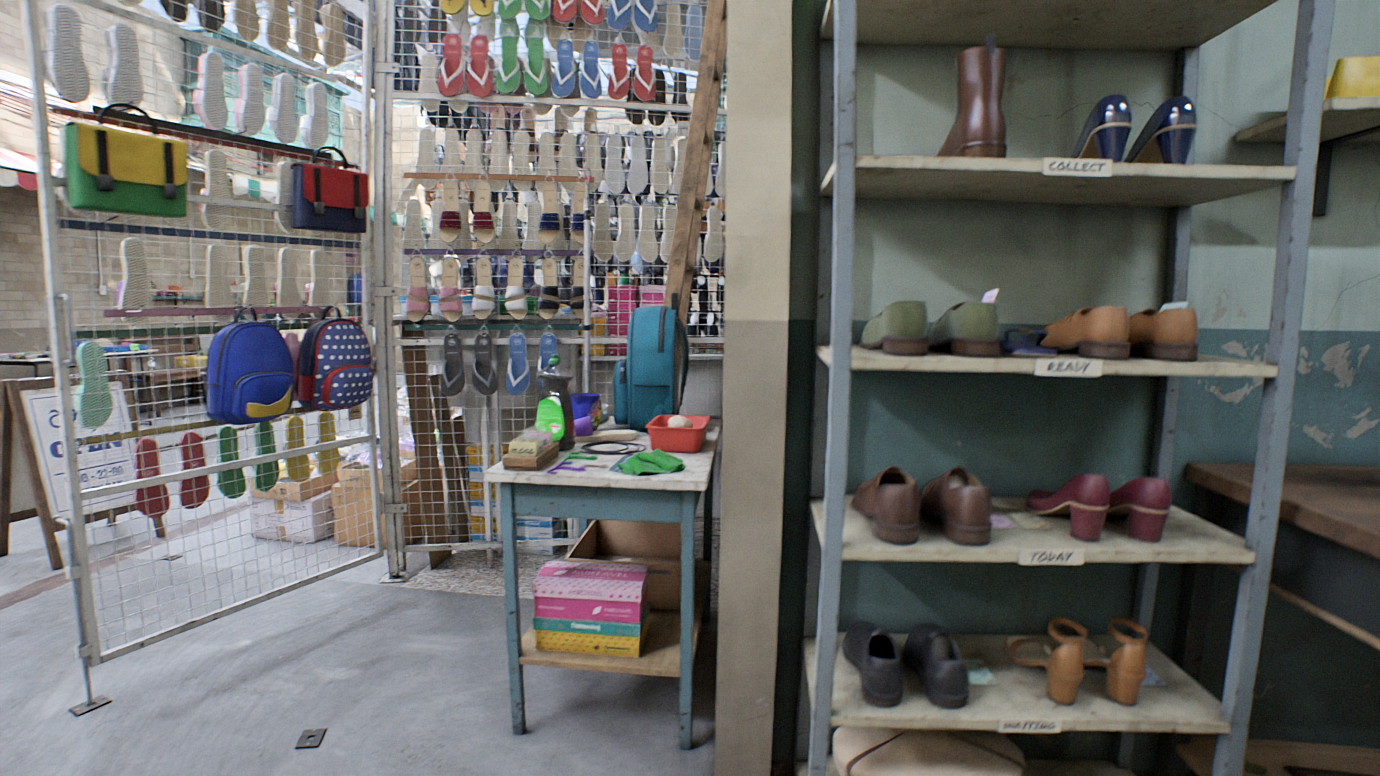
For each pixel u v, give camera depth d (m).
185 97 7.118
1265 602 1.061
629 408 2.179
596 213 2.911
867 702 1.203
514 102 2.743
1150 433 1.380
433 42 2.673
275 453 2.313
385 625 2.403
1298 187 0.989
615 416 2.210
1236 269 1.326
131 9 6.391
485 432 2.880
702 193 2.816
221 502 3.777
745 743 1.421
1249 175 0.997
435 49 5.777
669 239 2.993
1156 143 1.101
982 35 1.268
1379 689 1.384
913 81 1.357
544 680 2.085
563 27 2.771
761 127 1.284
